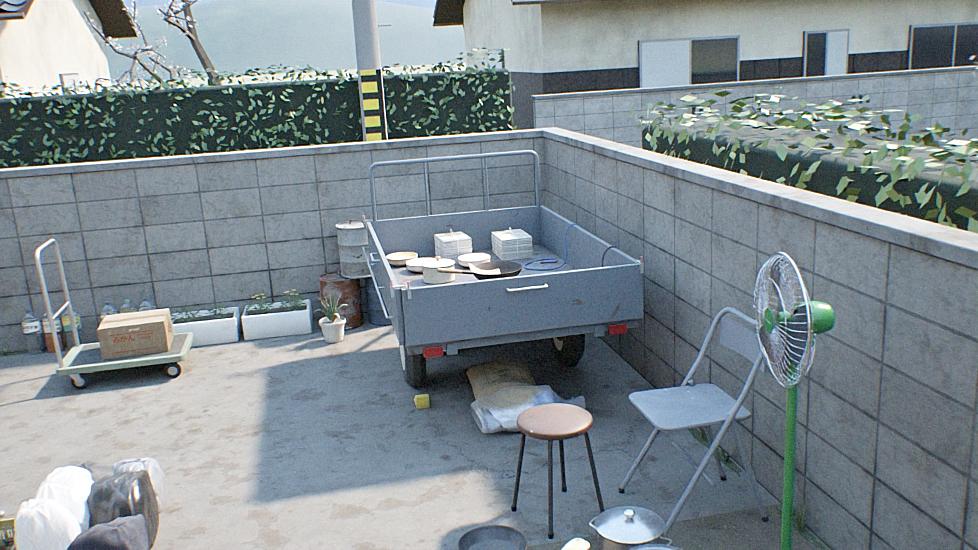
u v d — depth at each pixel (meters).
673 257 4.283
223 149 10.393
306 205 6.140
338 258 6.279
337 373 5.212
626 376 4.908
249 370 5.349
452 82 10.777
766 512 3.426
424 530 3.436
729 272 3.712
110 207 5.866
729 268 3.708
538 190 5.709
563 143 5.918
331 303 5.795
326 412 4.643
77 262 5.905
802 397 3.240
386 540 3.380
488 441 4.188
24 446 4.431
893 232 2.605
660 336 4.561
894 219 2.714
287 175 6.062
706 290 3.954
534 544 3.296
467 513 3.545
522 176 6.423
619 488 3.635
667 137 5.839
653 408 3.351
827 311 2.592
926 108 12.290
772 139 4.899
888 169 3.700
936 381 2.511
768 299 3.411
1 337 5.918
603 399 4.608
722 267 3.772
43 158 9.957
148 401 4.940
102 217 5.870
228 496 3.796
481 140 6.278
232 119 10.333
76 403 4.971
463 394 4.782
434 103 10.743
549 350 5.401
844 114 4.755
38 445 4.433
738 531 3.305
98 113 10.007
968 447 2.412
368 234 5.435
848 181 3.918
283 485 3.867
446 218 5.624
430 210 6.338
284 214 6.122
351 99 10.568
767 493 3.568
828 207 2.958
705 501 3.533
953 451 2.472
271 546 3.384
